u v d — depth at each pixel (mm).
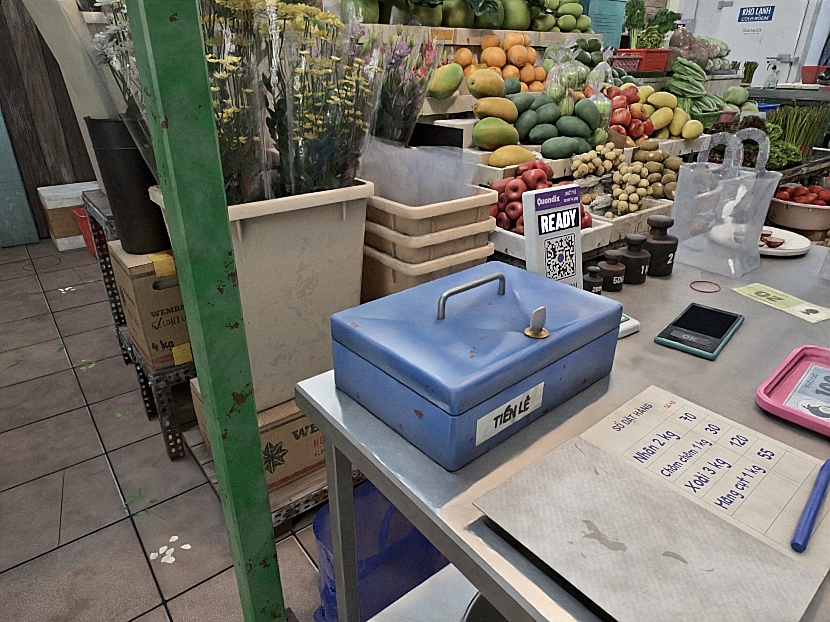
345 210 1169
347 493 690
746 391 621
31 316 2397
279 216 1085
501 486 461
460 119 2081
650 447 517
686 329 740
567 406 594
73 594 1157
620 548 403
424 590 899
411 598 886
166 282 1380
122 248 1425
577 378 600
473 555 418
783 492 464
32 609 1125
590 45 2837
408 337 545
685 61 3532
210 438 806
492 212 1736
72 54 1120
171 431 1505
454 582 913
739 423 566
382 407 557
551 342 538
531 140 2056
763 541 417
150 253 1384
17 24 2975
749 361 682
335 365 612
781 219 3168
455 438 481
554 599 382
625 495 455
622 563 391
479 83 1915
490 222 1396
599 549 402
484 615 799
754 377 648
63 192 3165
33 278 2809
